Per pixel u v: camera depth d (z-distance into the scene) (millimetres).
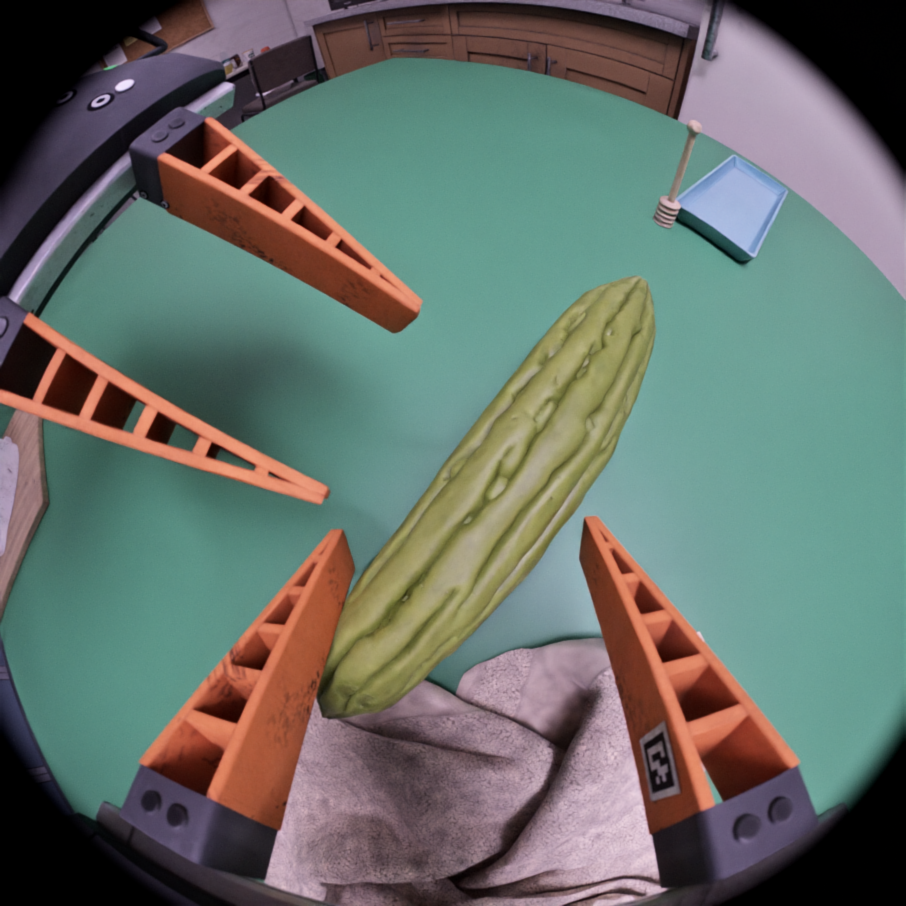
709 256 243
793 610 153
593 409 89
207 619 187
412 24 730
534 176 290
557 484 86
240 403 233
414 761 132
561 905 90
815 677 133
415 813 119
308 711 64
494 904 86
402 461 208
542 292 238
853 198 287
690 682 50
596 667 135
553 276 243
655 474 192
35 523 220
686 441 196
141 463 229
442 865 101
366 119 385
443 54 824
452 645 84
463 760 133
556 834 101
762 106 307
